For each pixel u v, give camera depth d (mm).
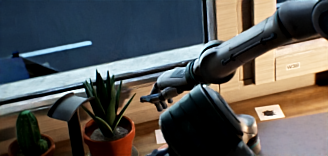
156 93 1807
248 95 2022
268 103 1997
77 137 1582
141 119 1961
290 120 1917
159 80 1784
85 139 1742
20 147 1776
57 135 1912
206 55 1641
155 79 1906
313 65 2011
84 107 1703
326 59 2014
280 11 1480
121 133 1773
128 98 1896
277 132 1876
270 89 2034
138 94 1899
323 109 1955
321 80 2068
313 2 1442
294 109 1964
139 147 1868
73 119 1563
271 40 1505
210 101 1015
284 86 2042
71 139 1594
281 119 1923
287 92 2037
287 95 2024
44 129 1868
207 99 1016
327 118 1913
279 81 2031
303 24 1456
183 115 1021
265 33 1518
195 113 1015
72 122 1569
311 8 1436
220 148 1025
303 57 1991
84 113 1880
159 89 1797
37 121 1728
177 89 1755
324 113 1933
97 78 1710
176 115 1027
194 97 1028
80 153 1601
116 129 1793
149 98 1796
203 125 1010
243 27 1925
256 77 1977
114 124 1741
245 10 1905
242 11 1904
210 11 1868
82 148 1595
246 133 1341
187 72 1714
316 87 2048
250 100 2015
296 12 1458
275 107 1978
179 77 1748
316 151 1799
